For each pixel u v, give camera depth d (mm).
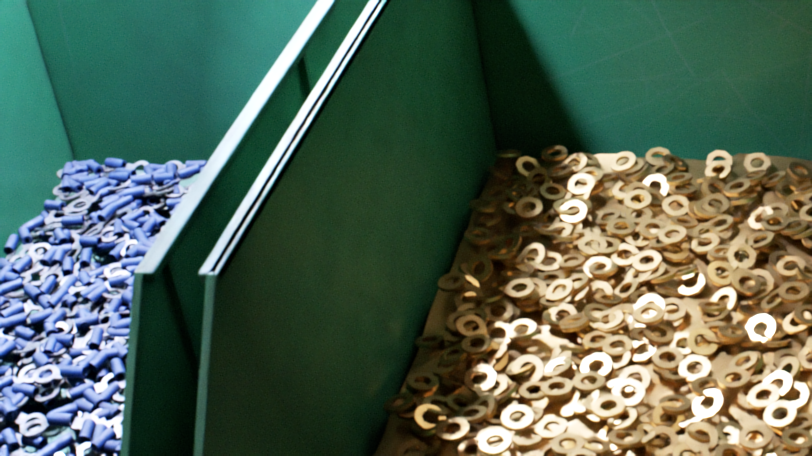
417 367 665
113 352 685
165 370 524
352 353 621
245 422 526
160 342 521
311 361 581
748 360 646
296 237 570
